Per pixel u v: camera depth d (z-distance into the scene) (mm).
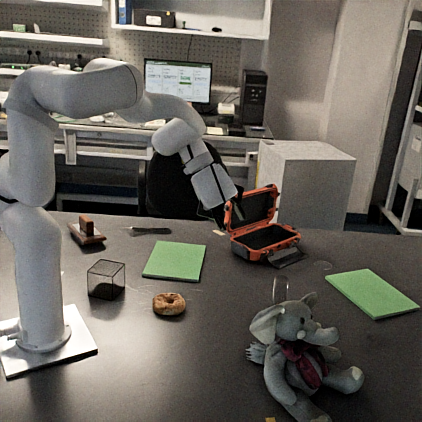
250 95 3447
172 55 3751
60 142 3231
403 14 3459
